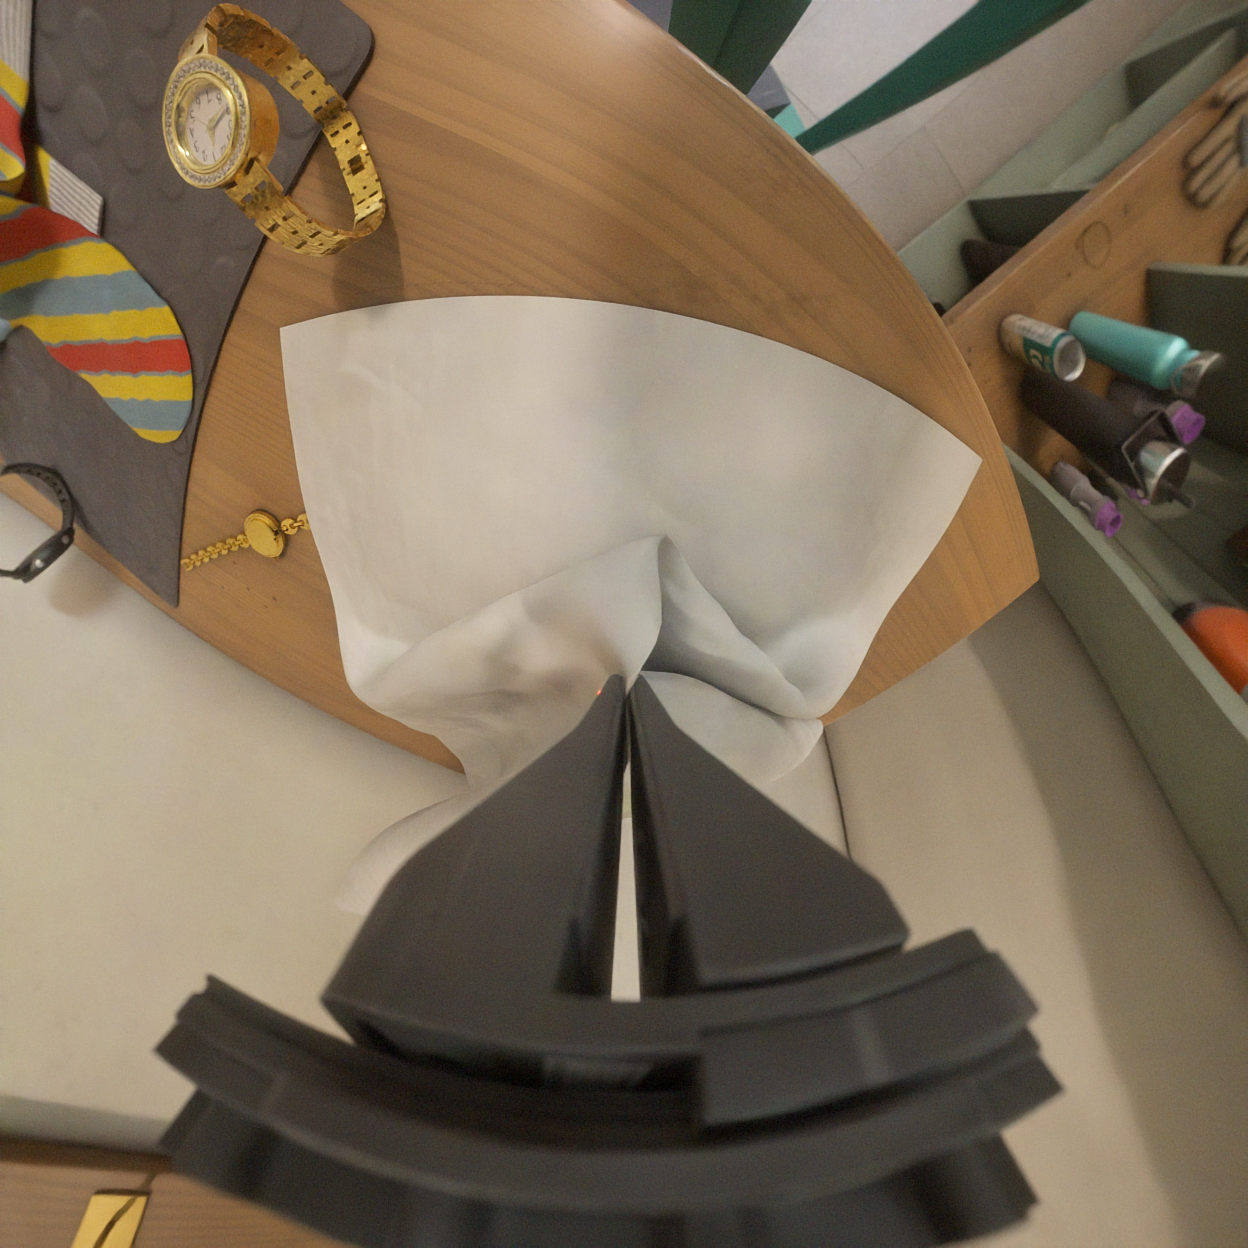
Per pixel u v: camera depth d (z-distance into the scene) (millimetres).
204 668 228
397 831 147
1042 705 462
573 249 93
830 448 131
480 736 218
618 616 102
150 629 201
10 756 88
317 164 59
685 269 97
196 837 168
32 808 88
